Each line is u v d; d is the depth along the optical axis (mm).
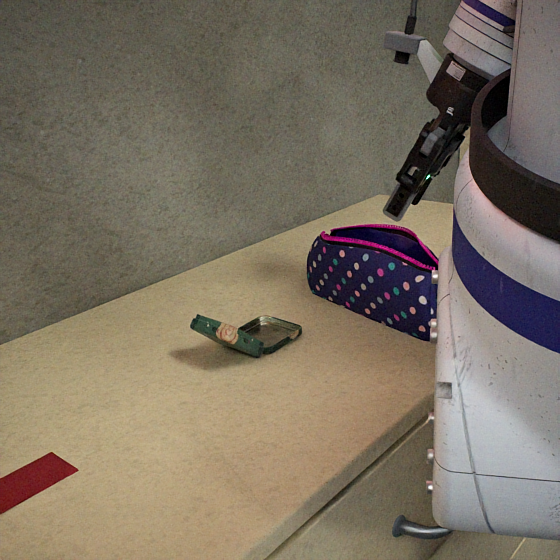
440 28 1420
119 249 898
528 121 263
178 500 514
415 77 1381
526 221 261
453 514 343
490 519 340
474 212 287
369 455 568
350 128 1243
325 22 1132
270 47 1043
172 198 951
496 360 307
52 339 793
